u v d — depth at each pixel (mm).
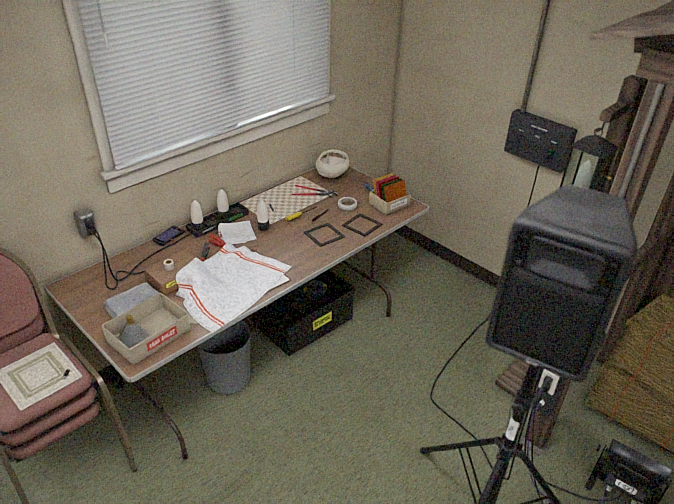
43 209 2526
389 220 3185
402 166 4106
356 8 3293
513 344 1747
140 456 2859
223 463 2841
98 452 2871
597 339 1584
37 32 2200
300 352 3434
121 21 2362
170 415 3056
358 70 3531
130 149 2640
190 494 2709
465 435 3006
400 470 2836
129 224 2870
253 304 2619
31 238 2546
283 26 2935
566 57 2970
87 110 2468
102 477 2765
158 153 2747
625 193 2087
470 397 3202
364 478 2797
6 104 2236
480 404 3166
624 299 3144
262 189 3408
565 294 1568
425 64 3606
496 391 3240
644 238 3072
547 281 1580
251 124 3073
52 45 2258
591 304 1542
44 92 2314
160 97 2635
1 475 2760
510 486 2784
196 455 2872
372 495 2729
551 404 2684
